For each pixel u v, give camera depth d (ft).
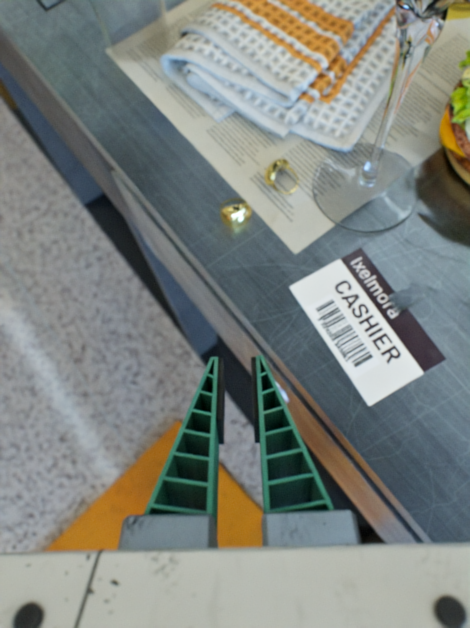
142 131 1.143
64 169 3.544
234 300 0.972
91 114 1.174
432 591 0.332
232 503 3.413
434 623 0.316
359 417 0.873
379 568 0.346
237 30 1.131
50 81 1.222
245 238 1.021
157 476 3.515
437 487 0.822
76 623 0.328
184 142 1.123
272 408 0.597
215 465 0.517
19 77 1.773
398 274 0.967
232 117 1.136
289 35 1.117
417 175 1.046
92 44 1.259
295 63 1.086
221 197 1.062
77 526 3.432
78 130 1.313
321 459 1.250
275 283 0.979
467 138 0.942
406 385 0.887
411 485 0.827
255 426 0.558
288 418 0.540
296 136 1.103
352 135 1.074
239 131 1.120
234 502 3.414
